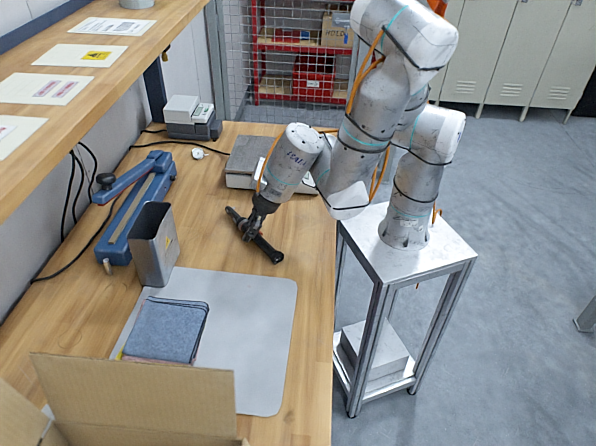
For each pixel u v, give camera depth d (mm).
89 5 1207
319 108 3824
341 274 1559
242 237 1188
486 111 3859
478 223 2671
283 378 892
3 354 923
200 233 1229
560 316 2141
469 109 3882
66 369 512
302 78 3586
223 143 1610
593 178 3083
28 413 534
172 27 1078
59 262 1130
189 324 959
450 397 1805
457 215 2726
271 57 4036
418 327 2070
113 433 579
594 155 3325
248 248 1187
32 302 1029
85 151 1307
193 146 1588
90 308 1020
